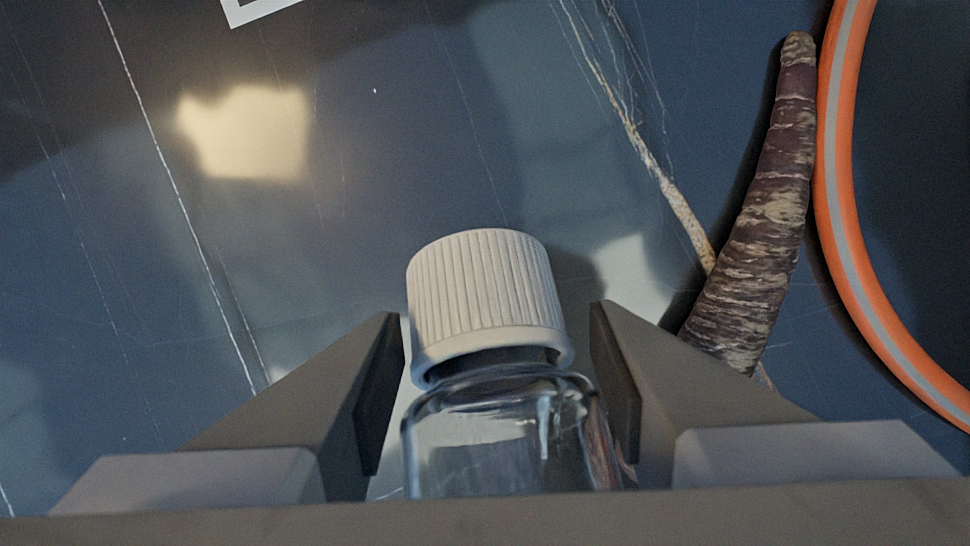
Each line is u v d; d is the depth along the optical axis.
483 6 0.263
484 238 0.107
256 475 0.056
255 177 0.275
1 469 0.293
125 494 0.054
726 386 0.072
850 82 0.240
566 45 0.262
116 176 0.279
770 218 0.237
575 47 0.262
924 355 0.247
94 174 0.279
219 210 0.277
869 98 0.256
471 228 0.270
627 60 0.261
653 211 0.265
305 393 0.077
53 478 0.292
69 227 0.282
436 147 0.269
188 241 0.279
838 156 0.242
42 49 0.276
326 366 0.085
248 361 0.281
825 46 0.246
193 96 0.274
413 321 0.109
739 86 0.259
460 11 0.264
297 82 0.270
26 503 0.293
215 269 0.279
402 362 0.107
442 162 0.269
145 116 0.276
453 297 0.102
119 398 0.286
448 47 0.265
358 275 0.275
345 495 0.073
